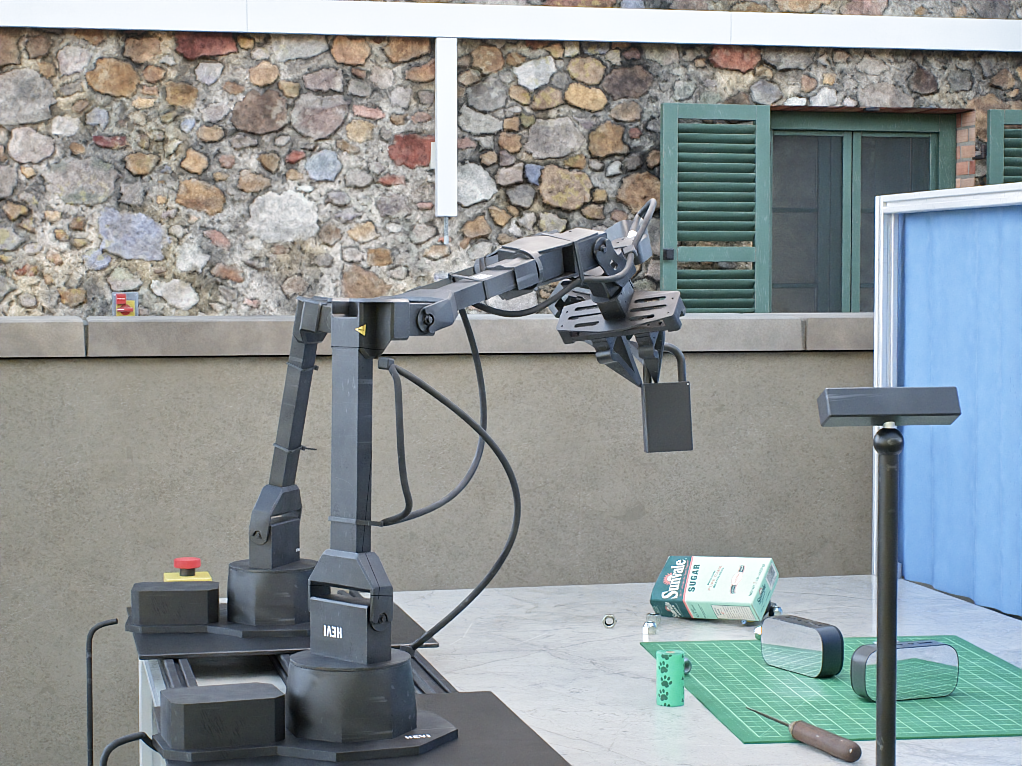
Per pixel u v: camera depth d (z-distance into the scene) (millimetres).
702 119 7897
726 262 8073
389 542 3509
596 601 3142
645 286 8000
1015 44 8199
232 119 7627
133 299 7497
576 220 7944
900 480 3406
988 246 3075
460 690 2467
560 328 2368
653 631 2851
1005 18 8269
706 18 7916
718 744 2182
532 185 7900
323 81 7683
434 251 7816
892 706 1803
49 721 3401
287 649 2544
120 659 3420
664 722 2290
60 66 7491
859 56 8157
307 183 7711
